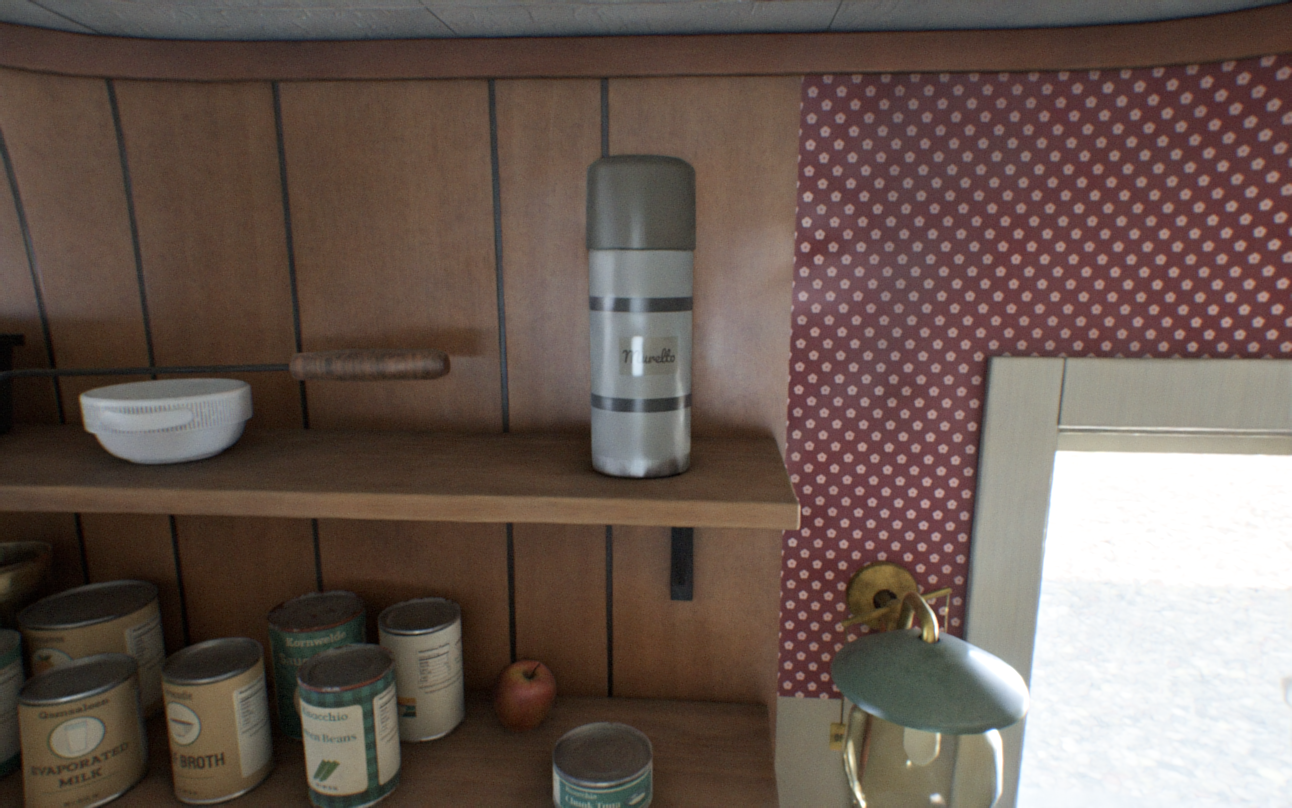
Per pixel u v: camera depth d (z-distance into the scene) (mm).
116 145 755
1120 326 721
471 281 756
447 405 783
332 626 734
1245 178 689
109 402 611
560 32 692
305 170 746
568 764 659
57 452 689
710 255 735
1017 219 709
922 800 833
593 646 825
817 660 810
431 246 752
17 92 752
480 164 733
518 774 703
